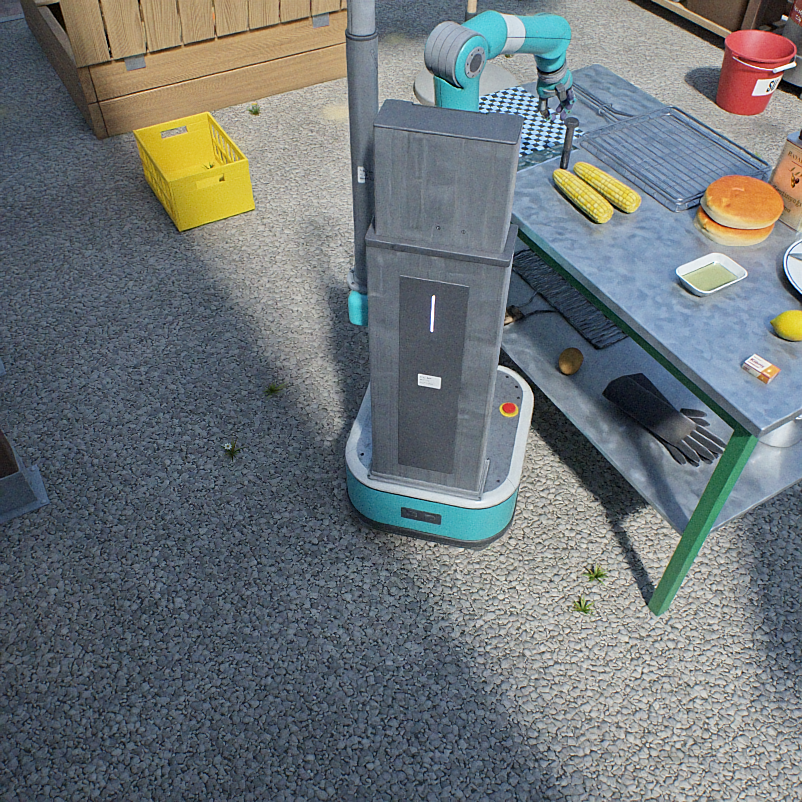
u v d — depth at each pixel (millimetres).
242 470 2191
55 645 1845
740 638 1869
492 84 3585
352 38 1254
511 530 2066
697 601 1933
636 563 2003
